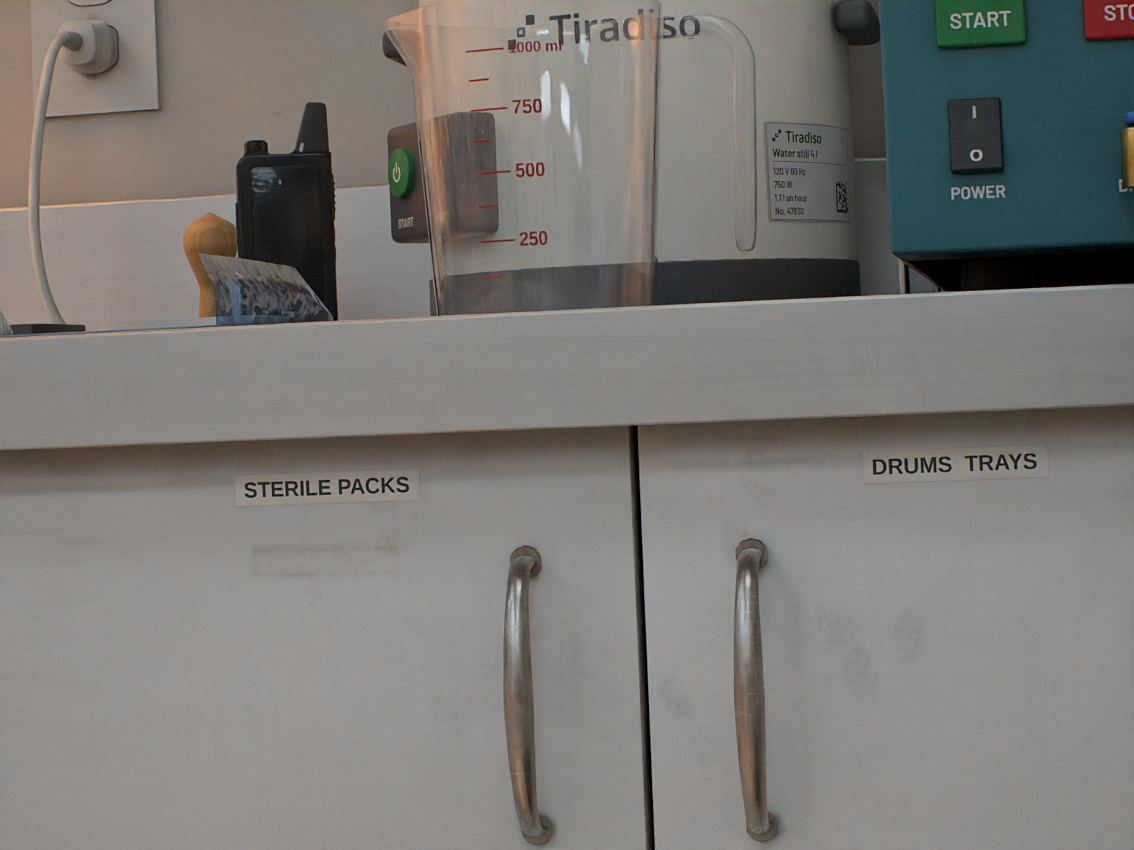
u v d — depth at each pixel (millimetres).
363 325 1025
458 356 1019
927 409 989
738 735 1006
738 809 1035
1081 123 1021
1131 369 975
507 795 1051
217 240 1521
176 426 1039
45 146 1731
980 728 1018
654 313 1006
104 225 1708
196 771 1073
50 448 1081
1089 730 1011
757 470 1032
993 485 1016
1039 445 1012
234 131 1708
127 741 1078
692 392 1004
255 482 1066
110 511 1077
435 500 1054
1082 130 1021
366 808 1061
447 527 1053
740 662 1004
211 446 1069
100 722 1080
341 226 1681
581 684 1045
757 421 1031
